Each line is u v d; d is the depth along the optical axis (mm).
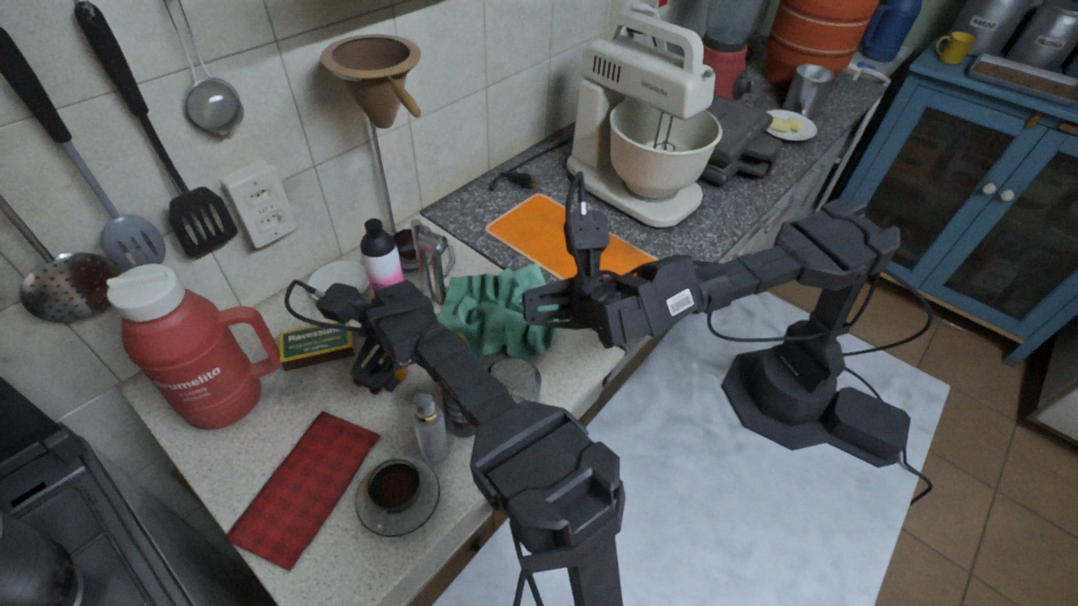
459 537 840
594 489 435
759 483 879
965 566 1535
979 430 1837
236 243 857
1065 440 1826
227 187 769
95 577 682
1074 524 1631
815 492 873
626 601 754
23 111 583
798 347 898
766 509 851
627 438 924
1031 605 1474
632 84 1025
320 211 948
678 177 1052
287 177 865
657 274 555
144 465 945
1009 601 1478
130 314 623
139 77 647
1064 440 1825
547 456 453
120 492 758
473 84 1068
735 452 914
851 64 1529
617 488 455
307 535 687
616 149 1073
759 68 1680
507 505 416
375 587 656
